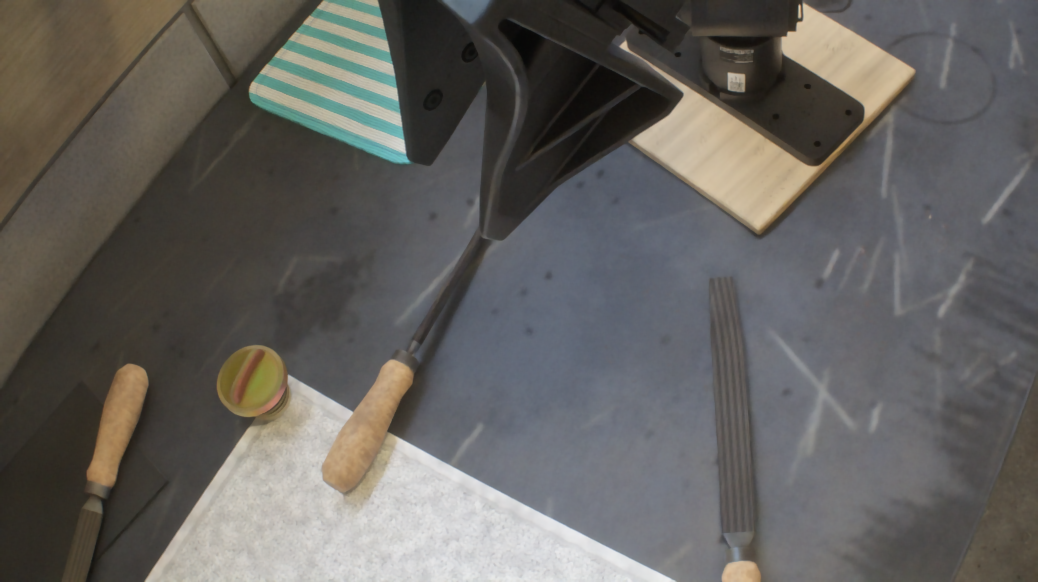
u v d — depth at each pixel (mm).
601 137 320
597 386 678
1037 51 753
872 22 794
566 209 753
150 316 773
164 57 809
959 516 589
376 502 659
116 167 811
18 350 784
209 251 794
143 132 823
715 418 652
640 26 300
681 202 739
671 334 688
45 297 792
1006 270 665
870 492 609
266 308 757
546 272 729
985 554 1409
